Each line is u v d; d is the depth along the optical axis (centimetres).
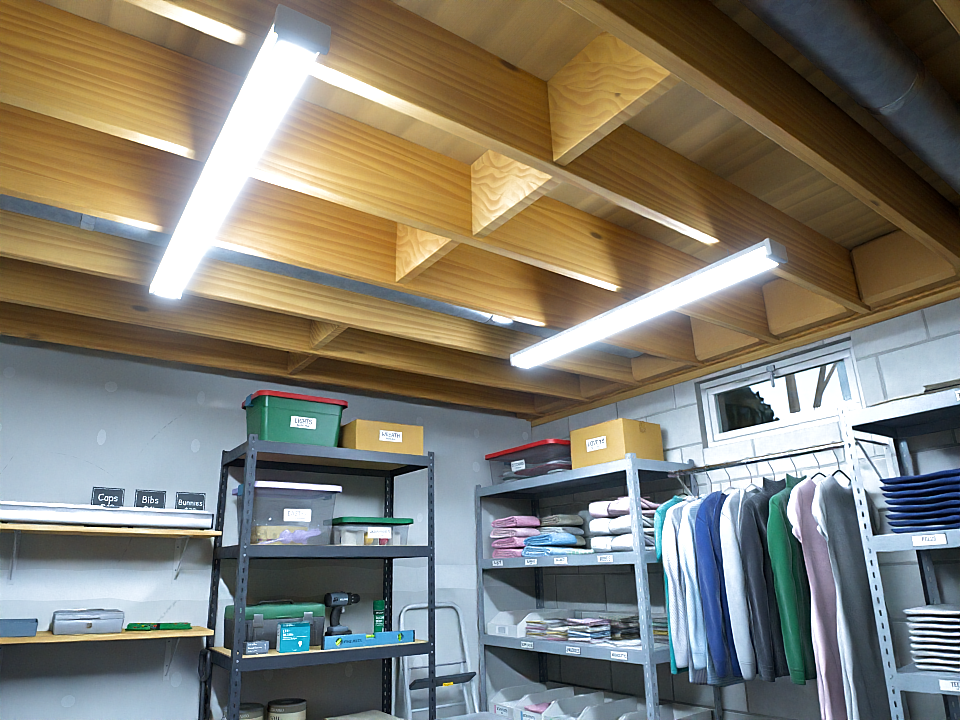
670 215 177.9
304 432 287.2
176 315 248.7
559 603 371.5
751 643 227.5
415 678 325.7
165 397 293.1
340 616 312.4
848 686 192.3
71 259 194.6
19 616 237.4
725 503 239.2
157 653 261.9
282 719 261.9
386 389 342.5
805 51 128.4
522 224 200.9
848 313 250.9
